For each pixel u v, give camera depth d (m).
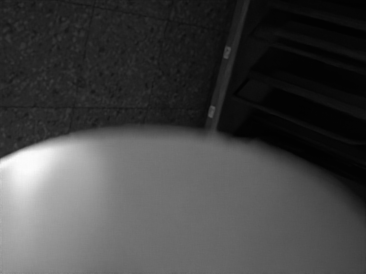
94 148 0.067
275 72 1.897
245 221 0.053
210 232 0.050
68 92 1.485
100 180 0.058
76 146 0.069
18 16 1.287
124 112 1.672
